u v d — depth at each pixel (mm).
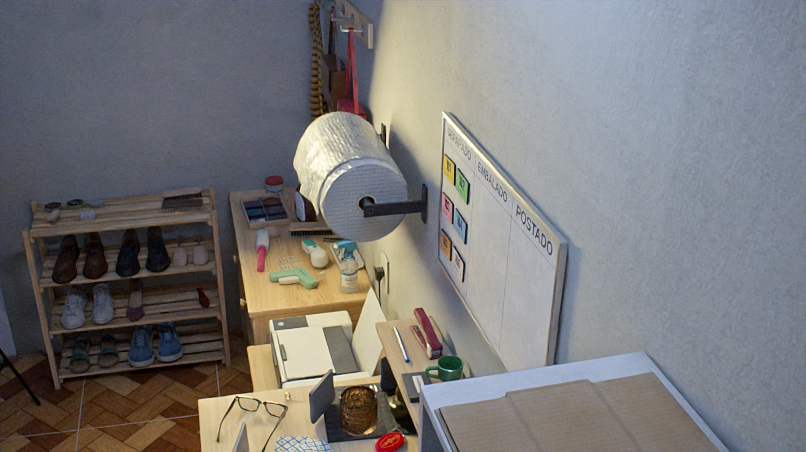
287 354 2470
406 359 1964
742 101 852
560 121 1297
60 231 3213
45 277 3359
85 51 3233
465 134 1723
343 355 2485
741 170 865
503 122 1538
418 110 2112
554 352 1390
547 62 1322
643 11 1025
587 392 1002
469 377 1895
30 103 3259
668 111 993
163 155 3500
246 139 3567
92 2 3161
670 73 981
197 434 3284
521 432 935
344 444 1994
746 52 837
